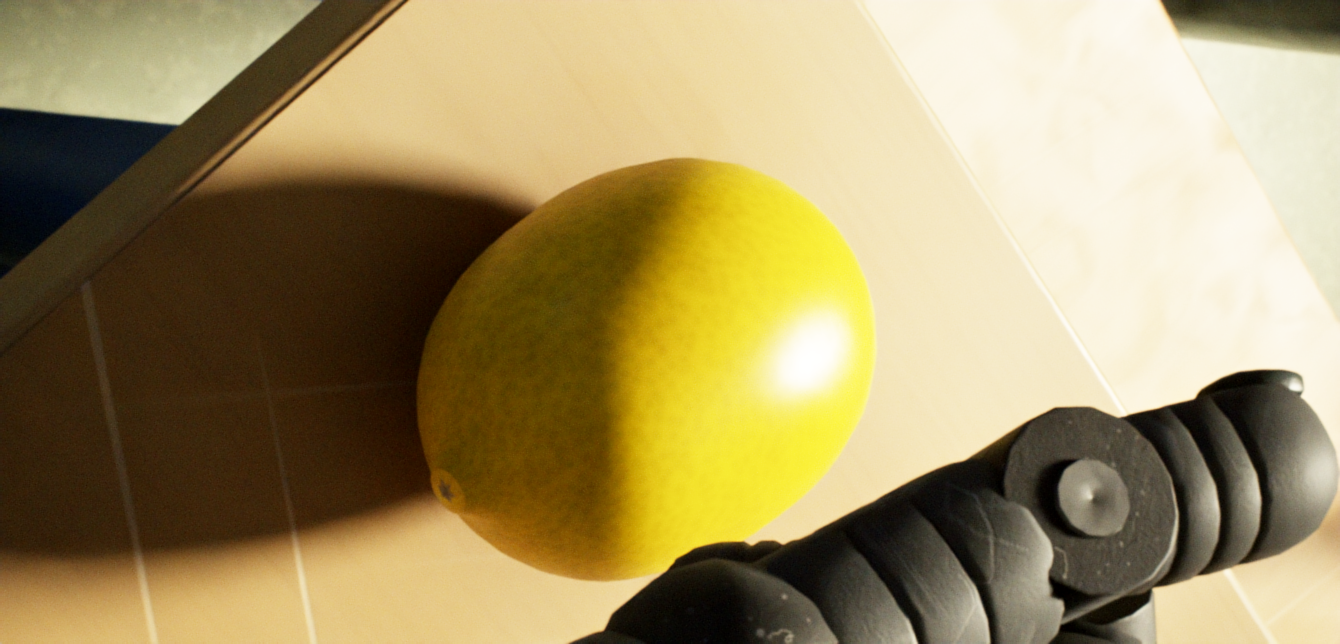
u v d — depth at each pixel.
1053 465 0.222
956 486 0.220
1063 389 0.434
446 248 0.377
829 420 0.352
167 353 0.358
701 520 0.344
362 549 0.375
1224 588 0.456
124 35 1.131
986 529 0.217
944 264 0.420
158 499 0.359
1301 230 1.472
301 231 0.366
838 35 0.406
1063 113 0.805
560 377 0.334
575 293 0.337
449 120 0.375
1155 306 0.831
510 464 0.337
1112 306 0.822
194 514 0.362
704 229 0.345
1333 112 1.475
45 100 1.117
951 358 0.422
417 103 0.372
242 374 0.364
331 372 0.370
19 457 0.349
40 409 0.350
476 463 0.339
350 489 0.373
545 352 0.335
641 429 0.334
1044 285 0.431
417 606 0.380
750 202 0.352
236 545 0.366
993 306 0.426
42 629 0.353
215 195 0.359
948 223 0.419
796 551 0.214
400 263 0.374
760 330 0.341
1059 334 0.433
